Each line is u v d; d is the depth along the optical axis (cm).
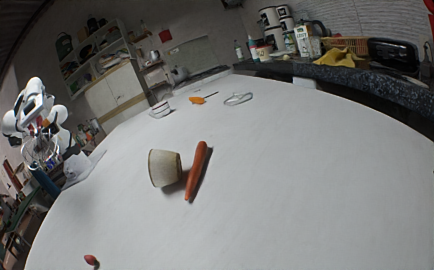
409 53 17.4
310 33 64.3
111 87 176.4
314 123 32.5
